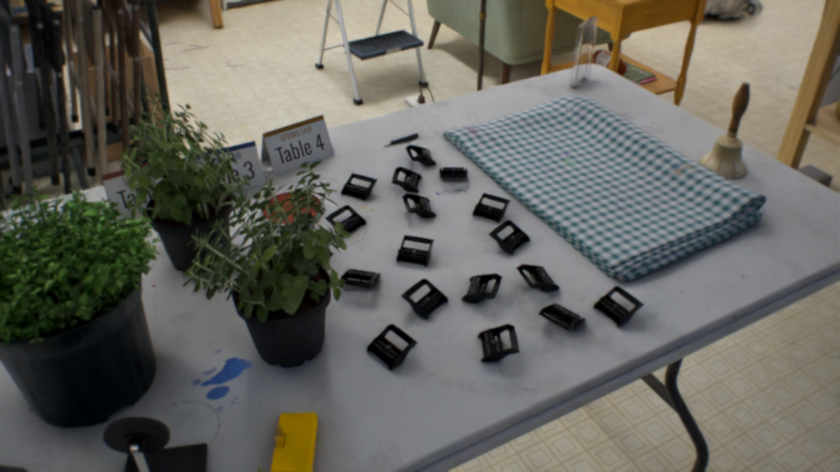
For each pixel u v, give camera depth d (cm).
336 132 136.8
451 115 142.1
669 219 110.2
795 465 160.6
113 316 73.7
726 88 322.2
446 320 94.4
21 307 69.5
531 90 151.2
